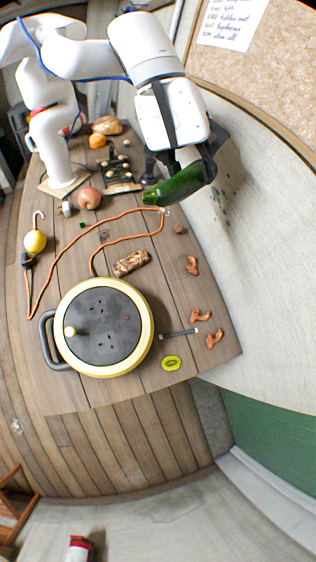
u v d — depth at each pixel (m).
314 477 0.290
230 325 0.509
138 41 0.068
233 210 0.380
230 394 1.075
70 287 0.478
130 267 0.500
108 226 0.554
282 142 0.185
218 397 1.221
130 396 0.414
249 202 0.323
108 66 0.117
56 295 0.465
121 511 0.623
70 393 0.392
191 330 0.483
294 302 0.282
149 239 0.559
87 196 0.501
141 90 0.138
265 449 0.697
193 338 0.483
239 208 0.359
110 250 0.529
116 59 0.108
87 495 0.780
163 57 0.090
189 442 1.079
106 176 0.591
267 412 0.693
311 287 0.238
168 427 1.107
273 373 0.368
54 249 0.506
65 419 1.017
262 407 0.734
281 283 0.306
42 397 0.373
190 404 1.184
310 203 0.193
